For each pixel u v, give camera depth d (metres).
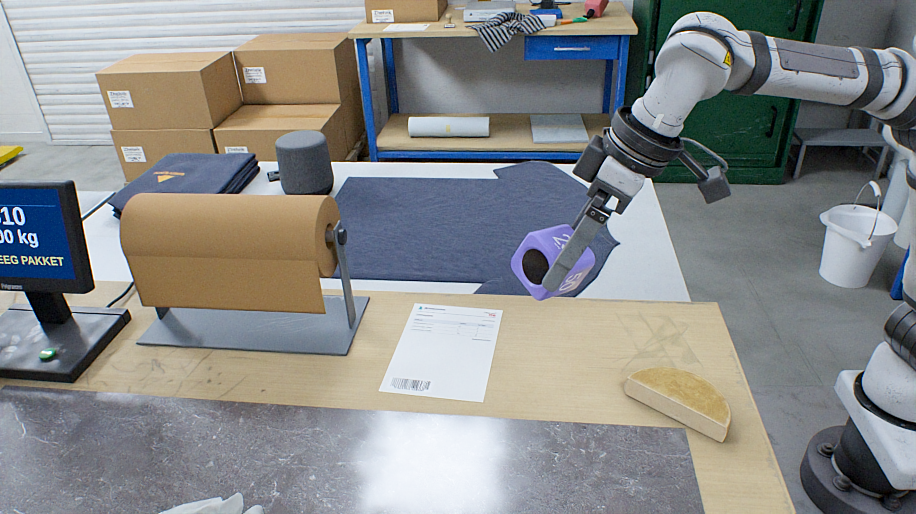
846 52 0.541
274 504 0.727
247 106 3.482
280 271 0.897
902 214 2.882
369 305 1.057
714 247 2.856
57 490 0.753
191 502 0.733
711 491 0.717
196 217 0.894
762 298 2.513
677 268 1.291
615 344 0.945
